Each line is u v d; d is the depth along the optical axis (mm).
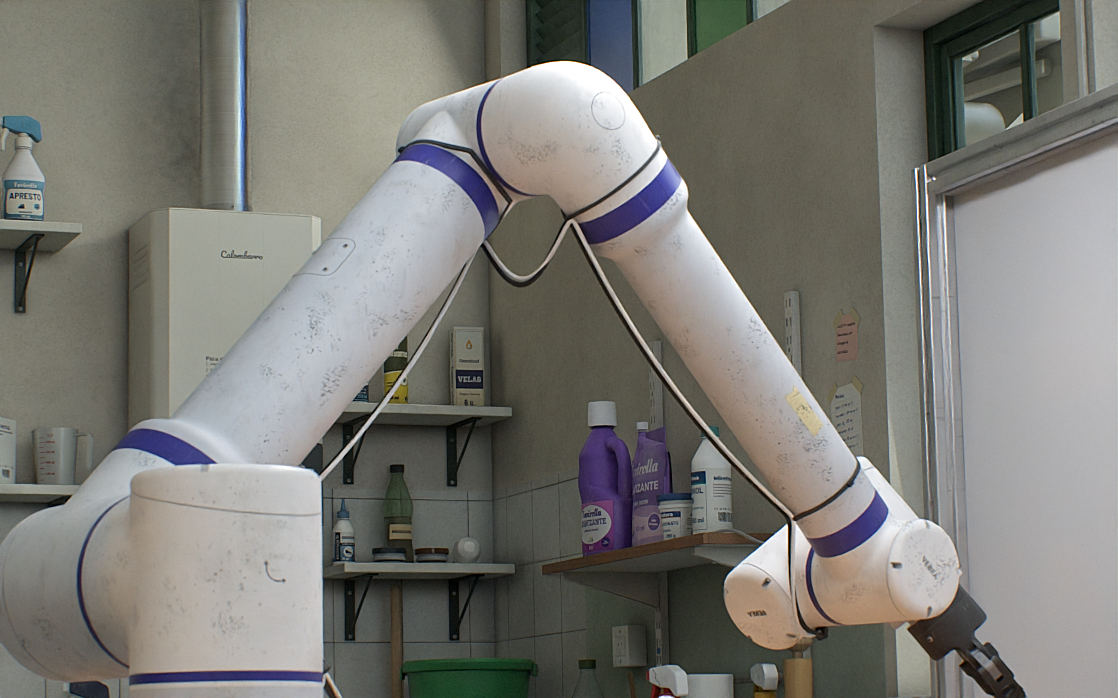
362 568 5908
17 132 5858
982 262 3624
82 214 5997
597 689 5649
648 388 5472
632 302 5559
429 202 2741
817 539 2878
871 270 4650
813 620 2966
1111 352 3335
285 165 6178
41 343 5925
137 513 2351
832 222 4785
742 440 2846
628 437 5553
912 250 4641
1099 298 3363
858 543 2867
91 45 6058
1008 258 3564
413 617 6133
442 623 6155
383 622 6107
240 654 2299
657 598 5348
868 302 4656
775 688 4736
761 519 4993
